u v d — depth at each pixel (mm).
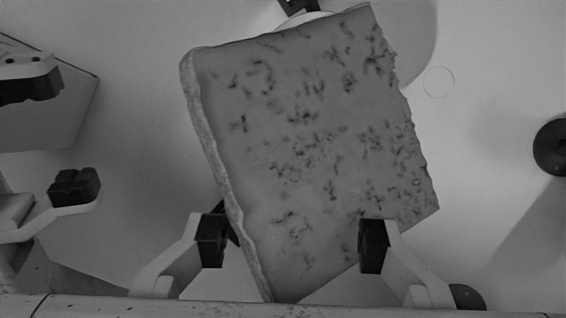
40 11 527
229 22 527
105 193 548
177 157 544
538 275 557
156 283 122
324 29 155
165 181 547
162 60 532
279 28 474
